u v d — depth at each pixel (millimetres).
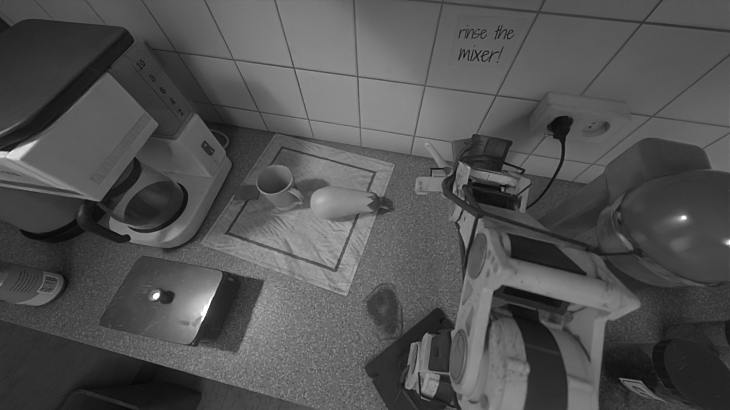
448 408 433
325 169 669
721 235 182
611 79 424
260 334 488
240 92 629
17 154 294
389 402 430
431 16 401
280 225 595
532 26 384
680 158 241
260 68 555
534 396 143
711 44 357
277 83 580
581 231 372
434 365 273
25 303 484
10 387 737
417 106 553
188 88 656
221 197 633
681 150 246
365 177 657
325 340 483
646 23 353
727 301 511
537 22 378
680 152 245
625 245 231
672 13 339
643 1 335
